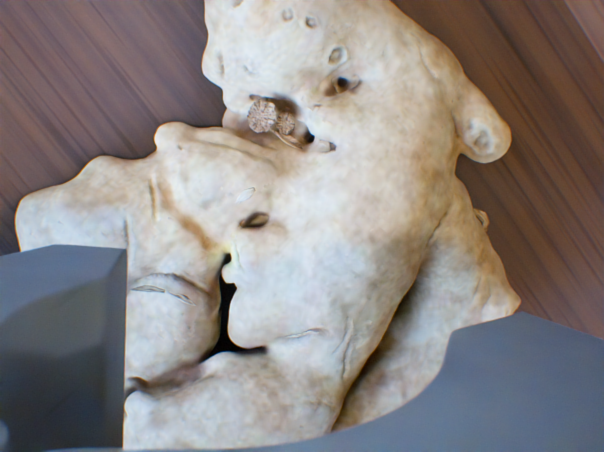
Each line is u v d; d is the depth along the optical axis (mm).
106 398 178
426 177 272
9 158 278
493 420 131
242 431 267
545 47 312
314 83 275
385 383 295
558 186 320
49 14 275
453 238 285
